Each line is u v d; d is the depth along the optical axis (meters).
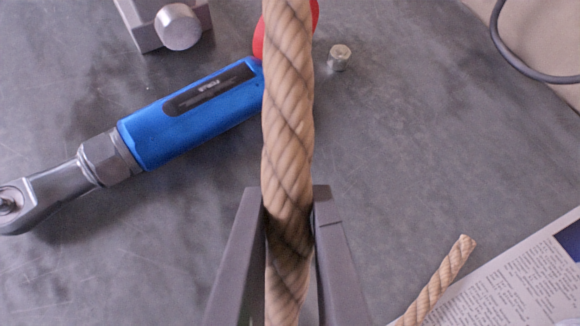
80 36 0.343
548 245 0.274
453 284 0.259
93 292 0.248
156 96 0.318
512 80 0.341
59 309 0.243
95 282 0.251
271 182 0.082
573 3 0.307
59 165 0.253
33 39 0.340
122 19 0.354
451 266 0.254
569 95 0.343
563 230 0.280
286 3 0.085
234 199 0.281
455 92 0.333
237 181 0.287
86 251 0.260
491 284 0.260
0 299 0.244
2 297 0.245
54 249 0.260
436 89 0.333
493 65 0.348
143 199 0.278
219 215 0.275
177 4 0.294
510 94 0.334
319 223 0.073
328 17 0.366
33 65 0.327
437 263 0.266
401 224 0.277
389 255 0.267
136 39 0.321
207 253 0.263
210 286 0.253
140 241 0.264
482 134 0.314
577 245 0.275
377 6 0.375
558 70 0.342
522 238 0.276
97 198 0.277
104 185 0.259
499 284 0.261
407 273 0.262
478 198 0.289
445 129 0.315
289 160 0.080
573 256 0.271
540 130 0.319
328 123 0.313
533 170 0.302
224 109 0.272
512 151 0.308
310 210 0.087
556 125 0.321
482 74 0.343
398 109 0.322
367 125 0.314
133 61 0.333
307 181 0.082
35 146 0.293
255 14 0.364
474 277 0.262
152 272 0.256
